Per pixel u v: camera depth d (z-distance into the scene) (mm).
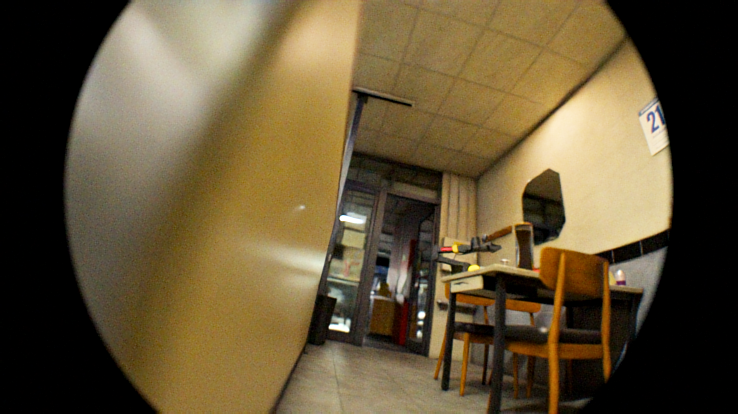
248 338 319
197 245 162
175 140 191
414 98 3067
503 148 3565
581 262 1128
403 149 4018
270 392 602
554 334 993
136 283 147
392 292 6244
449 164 4160
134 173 175
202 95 210
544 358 2120
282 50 240
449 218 3995
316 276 1587
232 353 263
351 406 1060
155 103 201
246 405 365
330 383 1357
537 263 2570
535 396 1593
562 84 2466
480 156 3827
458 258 3682
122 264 151
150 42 227
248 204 232
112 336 136
